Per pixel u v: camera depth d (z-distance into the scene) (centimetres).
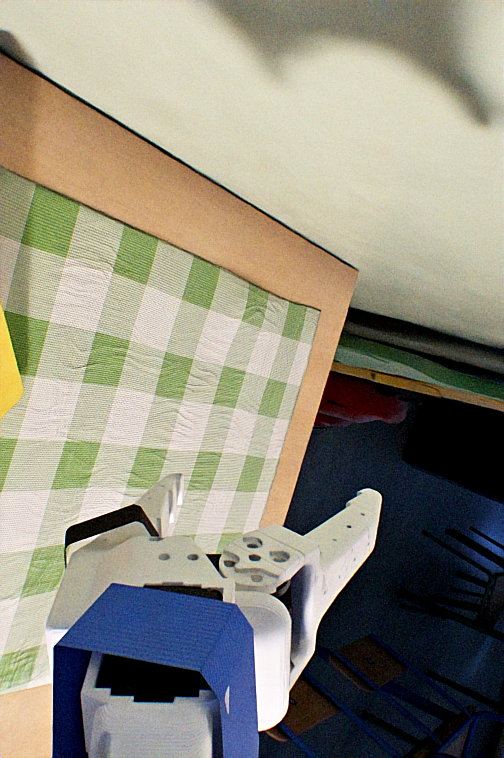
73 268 48.8
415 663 469.6
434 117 33.1
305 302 74.5
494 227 48.4
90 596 21.1
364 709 408.9
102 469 56.0
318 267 74.9
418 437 353.4
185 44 33.1
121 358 54.6
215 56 33.4
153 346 57.2
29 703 56.3
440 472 345.6
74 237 48.2
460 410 348.6
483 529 525.9
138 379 56.7
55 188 46.3
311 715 199.7
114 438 56.2
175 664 15.4
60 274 48.0
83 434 53.4
